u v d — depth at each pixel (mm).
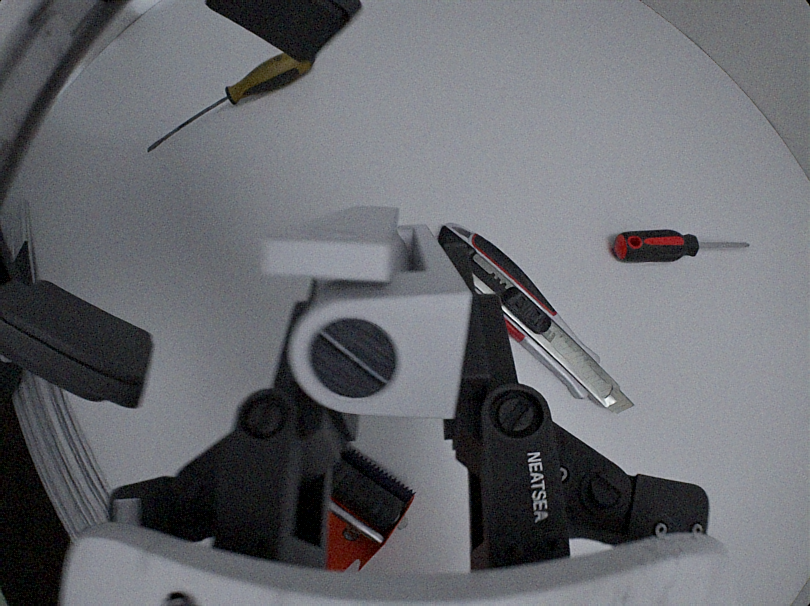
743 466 228
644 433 251
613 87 314
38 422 268
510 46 330
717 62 320
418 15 348
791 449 219
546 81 318
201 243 308
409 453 264
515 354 272
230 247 304
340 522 252
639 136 300
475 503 65
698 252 274
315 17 61
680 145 296
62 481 252
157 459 273
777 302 255
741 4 191
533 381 267
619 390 246
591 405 260
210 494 52
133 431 279
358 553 249
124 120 360
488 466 50
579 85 315
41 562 890
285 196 309
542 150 302
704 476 234
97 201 335
